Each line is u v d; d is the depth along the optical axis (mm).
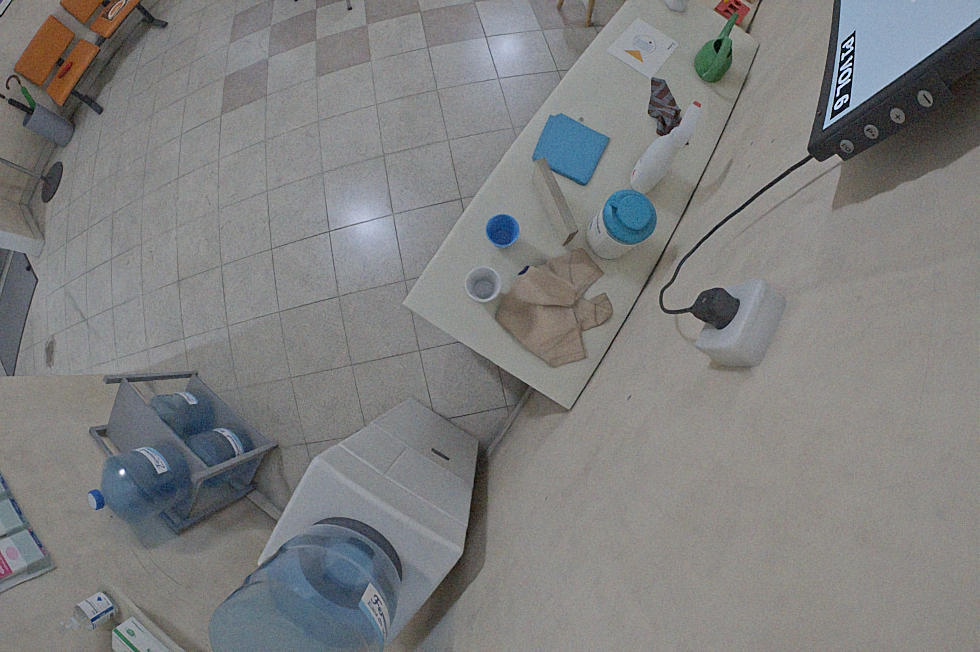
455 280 902
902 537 110
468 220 911
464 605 651
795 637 131
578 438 722
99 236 1702
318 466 676
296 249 1696
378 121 1740
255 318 1675
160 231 1702
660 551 305
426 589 660
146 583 744
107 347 1657
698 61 917
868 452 165
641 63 946
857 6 232
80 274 1686
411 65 1763
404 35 1778
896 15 156
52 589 435
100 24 1366
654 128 932
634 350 725
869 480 153
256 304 1678
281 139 1734
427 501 795
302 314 1676
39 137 1554
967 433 98
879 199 243
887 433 157
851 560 133
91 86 1792
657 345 629
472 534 975
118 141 1747
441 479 964
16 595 308
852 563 131
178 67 1781
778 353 314
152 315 1671
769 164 536
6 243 1331
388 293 1684
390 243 1698
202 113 1751
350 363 1663
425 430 1300
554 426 935
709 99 942
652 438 461
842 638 104
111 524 816
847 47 244
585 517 488
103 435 1107
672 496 346
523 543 621
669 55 950
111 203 1716
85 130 1761
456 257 905
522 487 852
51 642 305
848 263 264
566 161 915
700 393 415
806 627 130
